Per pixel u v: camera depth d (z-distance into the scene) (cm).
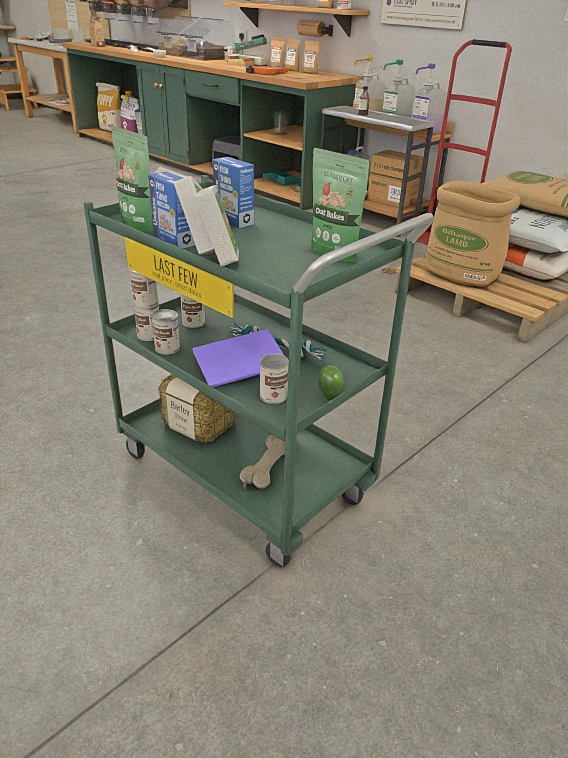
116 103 607.0
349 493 196.1
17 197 458.3
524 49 359.9
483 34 372.9
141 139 149.7
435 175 399.6
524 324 289.9
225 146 502.6
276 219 172.8
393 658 154.0
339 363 175.7
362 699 144.9
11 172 514.7
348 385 166.2
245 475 180.0
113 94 605.2
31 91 746.5
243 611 164.1
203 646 155.1
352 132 457.8
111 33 627.0
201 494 200.8
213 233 130.4
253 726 138.9
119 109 611.3
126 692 144.5
